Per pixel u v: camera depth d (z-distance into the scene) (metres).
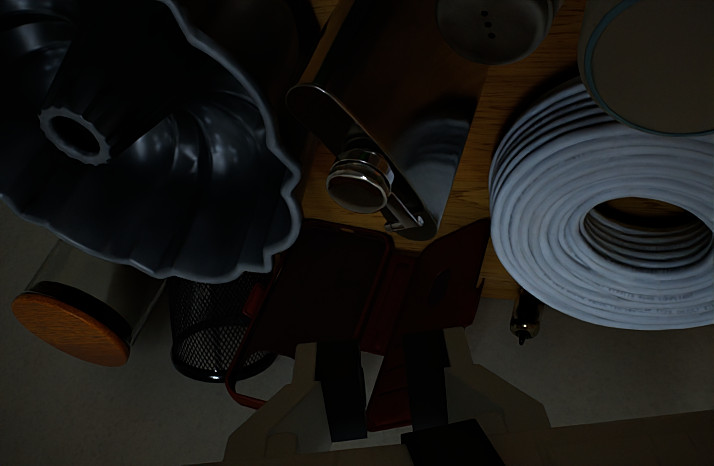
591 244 0.395
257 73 0.309
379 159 0.270
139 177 0.502
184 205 0.495
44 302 0.508
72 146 0.384
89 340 0.541
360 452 0.117
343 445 0.514
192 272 0.458
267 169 0.459
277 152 0.328
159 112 0.396
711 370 0.468
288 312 0.500
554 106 0.347
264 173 0.459
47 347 0.674
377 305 0.500
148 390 0.602
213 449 0.544
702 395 0.459
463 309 0.427
